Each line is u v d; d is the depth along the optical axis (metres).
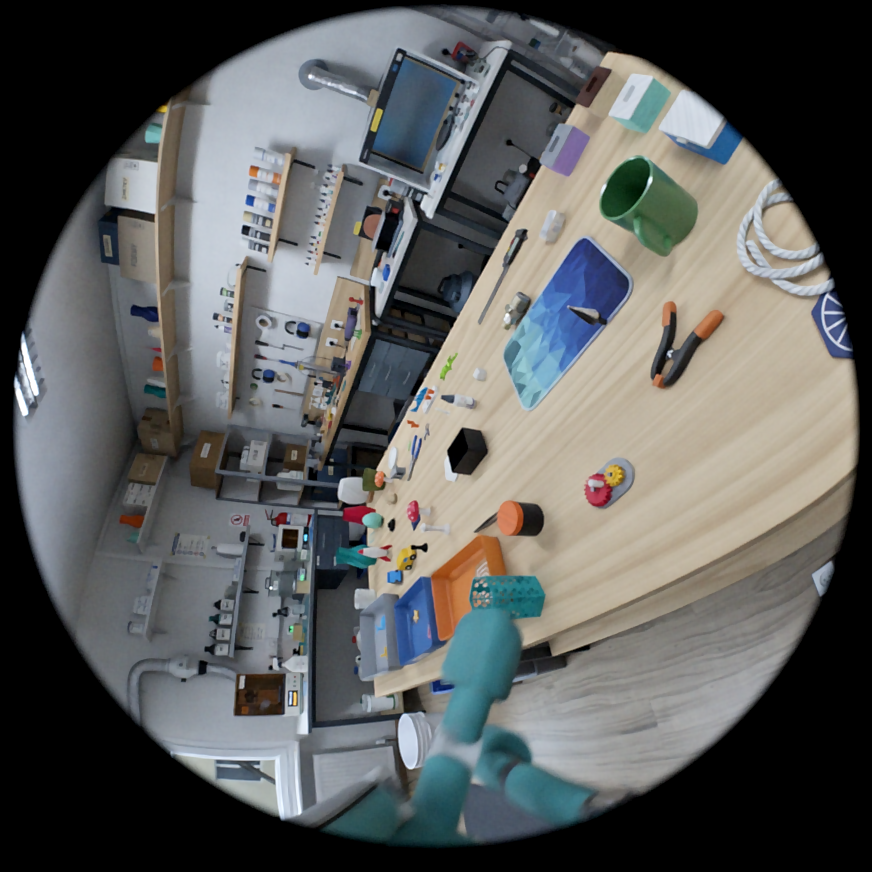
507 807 1.595
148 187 1.738
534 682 1.676
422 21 1.551
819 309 0.270
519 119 2.012
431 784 0.085
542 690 1.619
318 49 1.594
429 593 0.832
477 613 0.120
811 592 0.789
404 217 2.045
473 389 0.862
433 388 1.066
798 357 0.292
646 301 0.463
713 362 0.371
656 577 0.390
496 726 0.139
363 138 1.874
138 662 2.302
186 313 2.640
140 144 1.727
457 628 0.120
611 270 0.524
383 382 2.698
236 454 3.904
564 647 1.300
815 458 0.268
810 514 0.704
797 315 0.294
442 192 1.755
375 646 1.171
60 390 1.946
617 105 0.489
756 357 0.329
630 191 0.437
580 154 0.624
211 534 3.285
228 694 2.546
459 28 1.600
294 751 2.404
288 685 2.449
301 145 1.965
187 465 3.600
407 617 0.972
